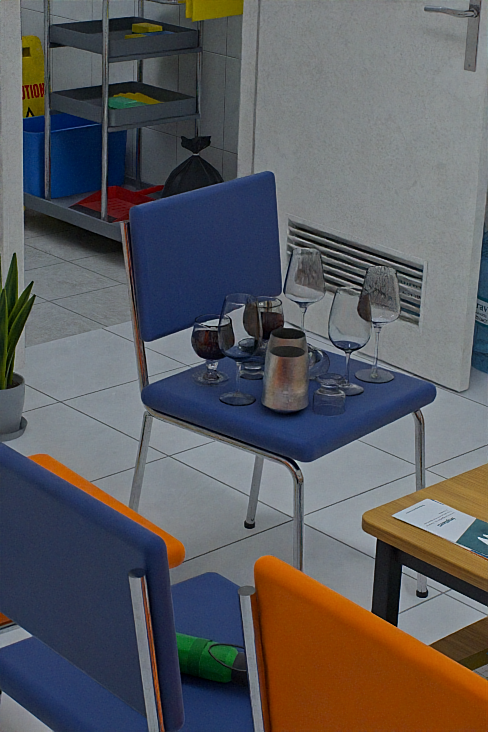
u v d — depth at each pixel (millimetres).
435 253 4511
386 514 2798
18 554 2081
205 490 3913
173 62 5856
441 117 4391
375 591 2834
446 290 4508
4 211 4413
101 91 5813
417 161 4491
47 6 5526
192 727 2116
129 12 5976
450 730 1614
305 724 1825
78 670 2235
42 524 2000
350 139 4673
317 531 3732
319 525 3761
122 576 1887
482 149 4313
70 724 2126
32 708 2186
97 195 5852
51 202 5728
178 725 1937
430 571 2738
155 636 1879
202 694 2190
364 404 3175
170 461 4062
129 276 3174
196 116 5691
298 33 4746
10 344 4081
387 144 4565
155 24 5745
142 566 1843
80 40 5465
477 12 4212
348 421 3095
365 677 1700
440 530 2741
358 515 3818
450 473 4058
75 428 4233
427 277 4553
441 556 2661
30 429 4216
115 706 2155
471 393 4568
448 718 1610
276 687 1847
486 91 4256
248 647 1826
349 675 1722
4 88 4299
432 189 4470
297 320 5011
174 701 1921
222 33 5633
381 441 4229
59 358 4702
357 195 4698
